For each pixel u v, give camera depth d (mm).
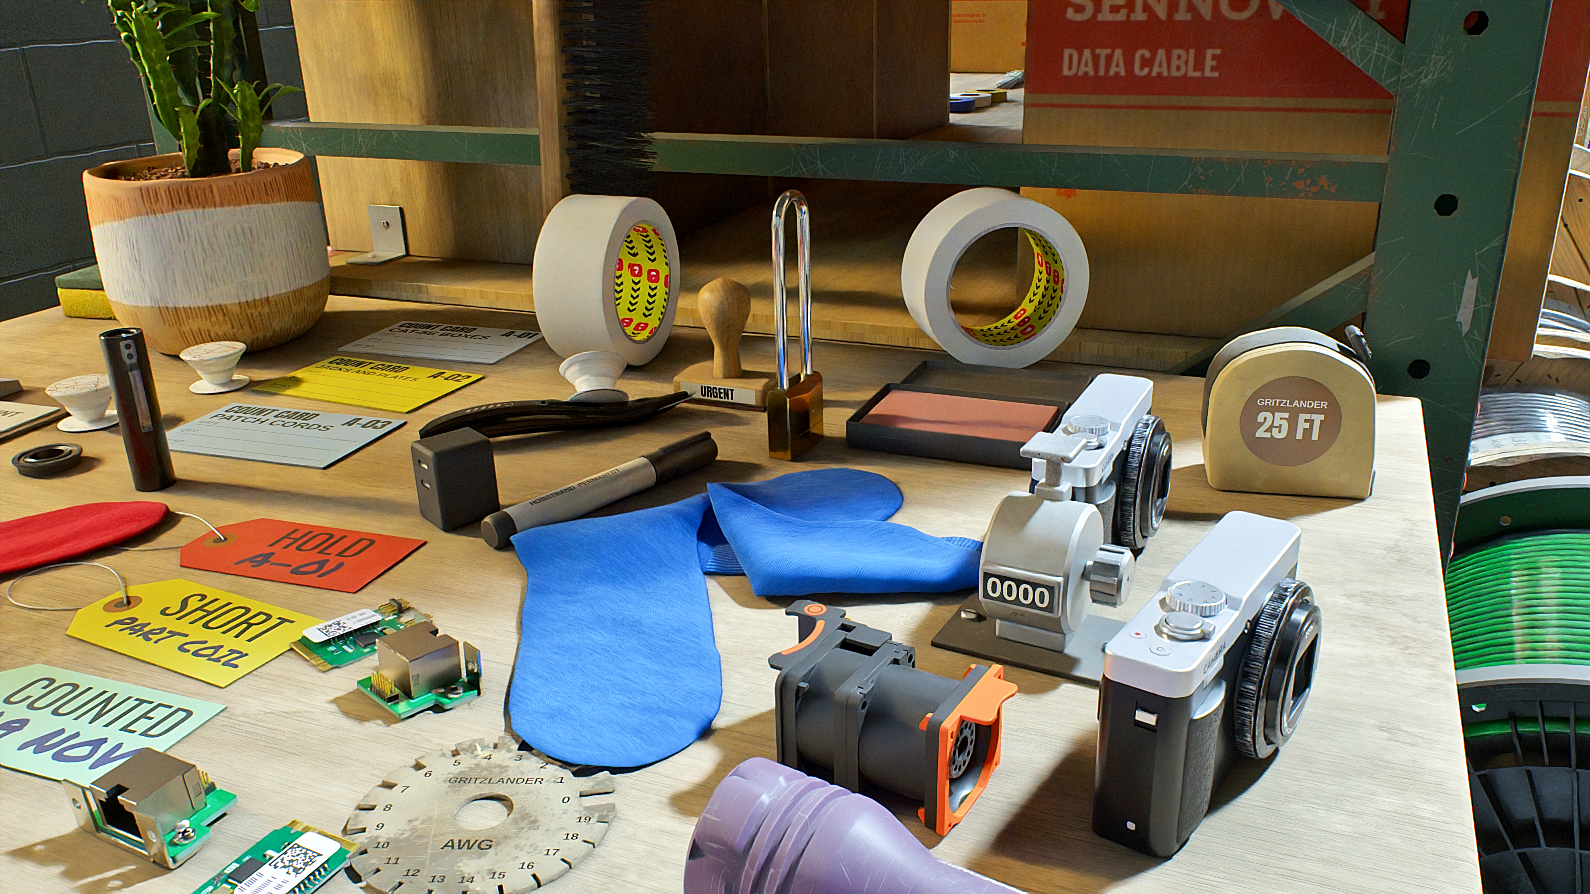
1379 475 639
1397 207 751
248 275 849
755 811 330
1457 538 1435
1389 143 792
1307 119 860
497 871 372
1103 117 908
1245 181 798
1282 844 378
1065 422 534
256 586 553
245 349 880
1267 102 866
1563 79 798
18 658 499
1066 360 950
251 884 364
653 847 384
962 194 808
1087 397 557
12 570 566
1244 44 858
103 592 551
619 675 472
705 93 1333
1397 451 668
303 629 514
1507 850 1072
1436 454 792
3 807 410
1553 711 1037
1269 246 898
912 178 881
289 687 474
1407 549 560
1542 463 1487
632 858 379
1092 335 954
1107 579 459
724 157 931
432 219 1244
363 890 369
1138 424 545
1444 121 726
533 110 1157
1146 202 918
